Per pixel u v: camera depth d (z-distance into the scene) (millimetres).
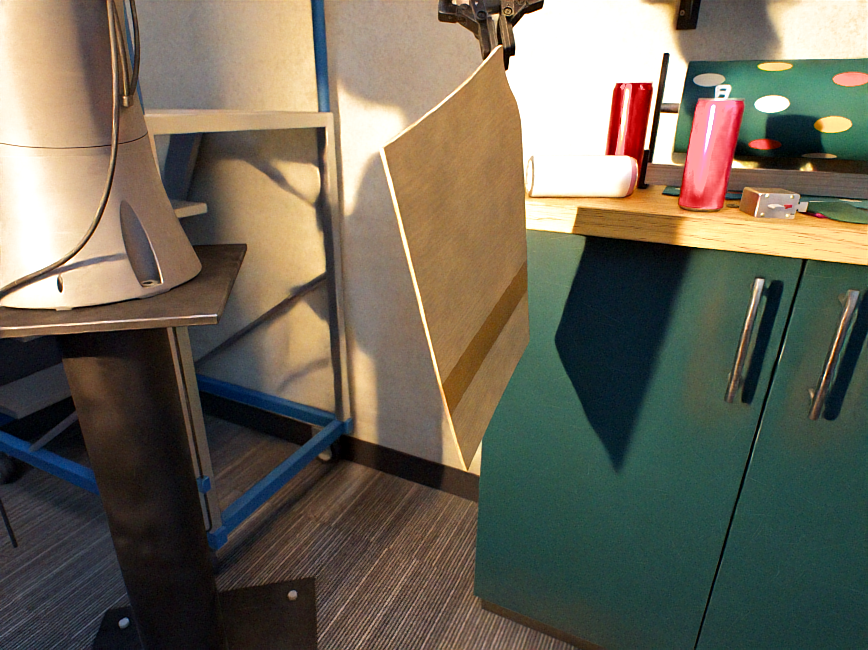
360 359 1519
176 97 1483
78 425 1837
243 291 1628
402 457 1568
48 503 1481
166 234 665
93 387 692
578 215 717
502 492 975
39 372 1611
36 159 565
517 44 1063
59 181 576
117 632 1112
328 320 1521
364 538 1376
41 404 1465
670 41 953
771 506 772
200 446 1072
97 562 1295
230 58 1364
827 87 741
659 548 875
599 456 865
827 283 651
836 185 756
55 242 585
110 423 713
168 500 789
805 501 749
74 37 531
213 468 1631
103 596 1206
